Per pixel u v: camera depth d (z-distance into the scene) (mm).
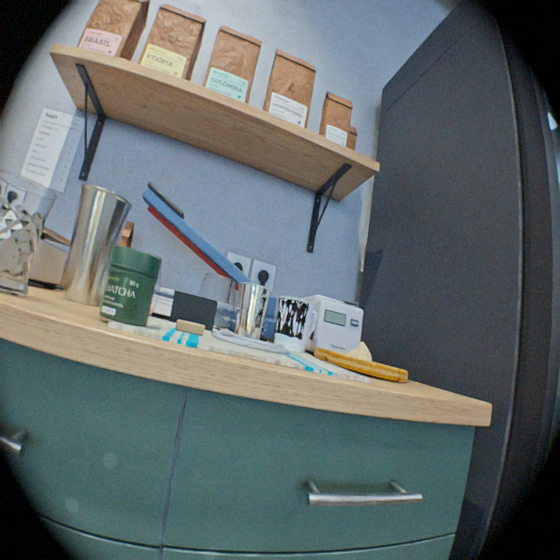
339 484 325
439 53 745
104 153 802
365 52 1127
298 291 948
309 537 309
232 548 283
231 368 279
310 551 312
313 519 312
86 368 259
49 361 249
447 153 669
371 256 932
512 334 438
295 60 831
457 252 593
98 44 655
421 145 776
